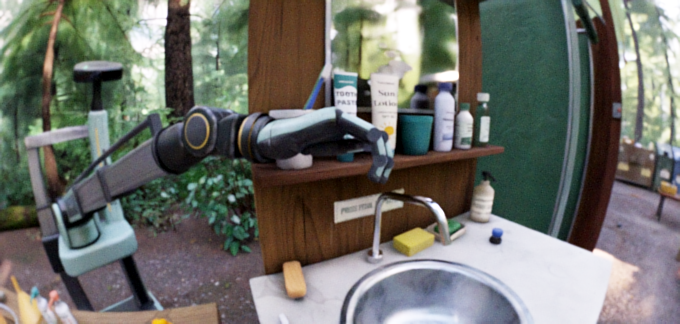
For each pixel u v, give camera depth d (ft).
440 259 1.703
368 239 1.919
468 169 2.419
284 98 1.398
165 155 0.991
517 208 3.321
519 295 1.191
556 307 0.988
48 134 1.607
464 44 2.065
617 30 3.883
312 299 1.338
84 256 1.630
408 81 1.778
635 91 26.606
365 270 1.632
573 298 0.998
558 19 2.243
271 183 1.138
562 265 1.362
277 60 1.331
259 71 1.296
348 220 1.786
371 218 1.888
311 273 1.596
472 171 2.467
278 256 1.571
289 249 1.601
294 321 1.155
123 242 2.114
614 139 3.327
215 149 0.947
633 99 27.800
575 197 4.441
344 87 1.368
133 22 9.267
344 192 1.721
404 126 1.654
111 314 1.035
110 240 1.984
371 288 1.487
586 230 4.395
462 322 1.429
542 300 1.088
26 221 4.144
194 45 30.695
